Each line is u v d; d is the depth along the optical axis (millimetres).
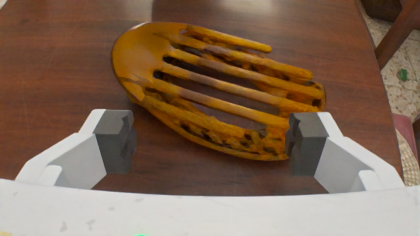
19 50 169
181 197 55
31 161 72
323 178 89
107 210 50
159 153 133
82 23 179
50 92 150
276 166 130
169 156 132
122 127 90
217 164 130
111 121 91
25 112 143
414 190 52
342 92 151
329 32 176
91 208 50
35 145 133
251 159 131
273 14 183
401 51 1225
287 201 53
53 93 150
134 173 128
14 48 170
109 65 159
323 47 169
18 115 142
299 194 123
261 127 140
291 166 96
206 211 51
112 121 91
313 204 52
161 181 126
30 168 69
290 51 166
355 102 148
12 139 135
